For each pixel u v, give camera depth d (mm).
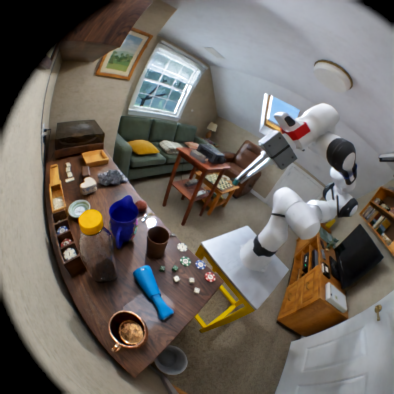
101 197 466
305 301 1089
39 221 173
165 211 1724
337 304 899
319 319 1002
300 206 520
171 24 561
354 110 960
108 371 97
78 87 369
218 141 3507
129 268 362
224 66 1710
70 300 194
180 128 2369
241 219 2453
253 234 922
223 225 2101
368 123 951
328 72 625
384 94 432
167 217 1671
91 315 197
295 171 2967
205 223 1943
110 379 77
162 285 386
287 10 227
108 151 1033
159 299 324
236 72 1781
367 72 384
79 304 191
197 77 1909
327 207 602
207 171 1288
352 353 483
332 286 1046
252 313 1256
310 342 905
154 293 324
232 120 3108
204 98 2510
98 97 586
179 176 2509
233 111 2798
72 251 226
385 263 890
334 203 638
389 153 1013
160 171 1969
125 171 1410
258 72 1474
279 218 595
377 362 269
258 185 3440
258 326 1162
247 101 2302
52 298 97
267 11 288
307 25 298
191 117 2680
